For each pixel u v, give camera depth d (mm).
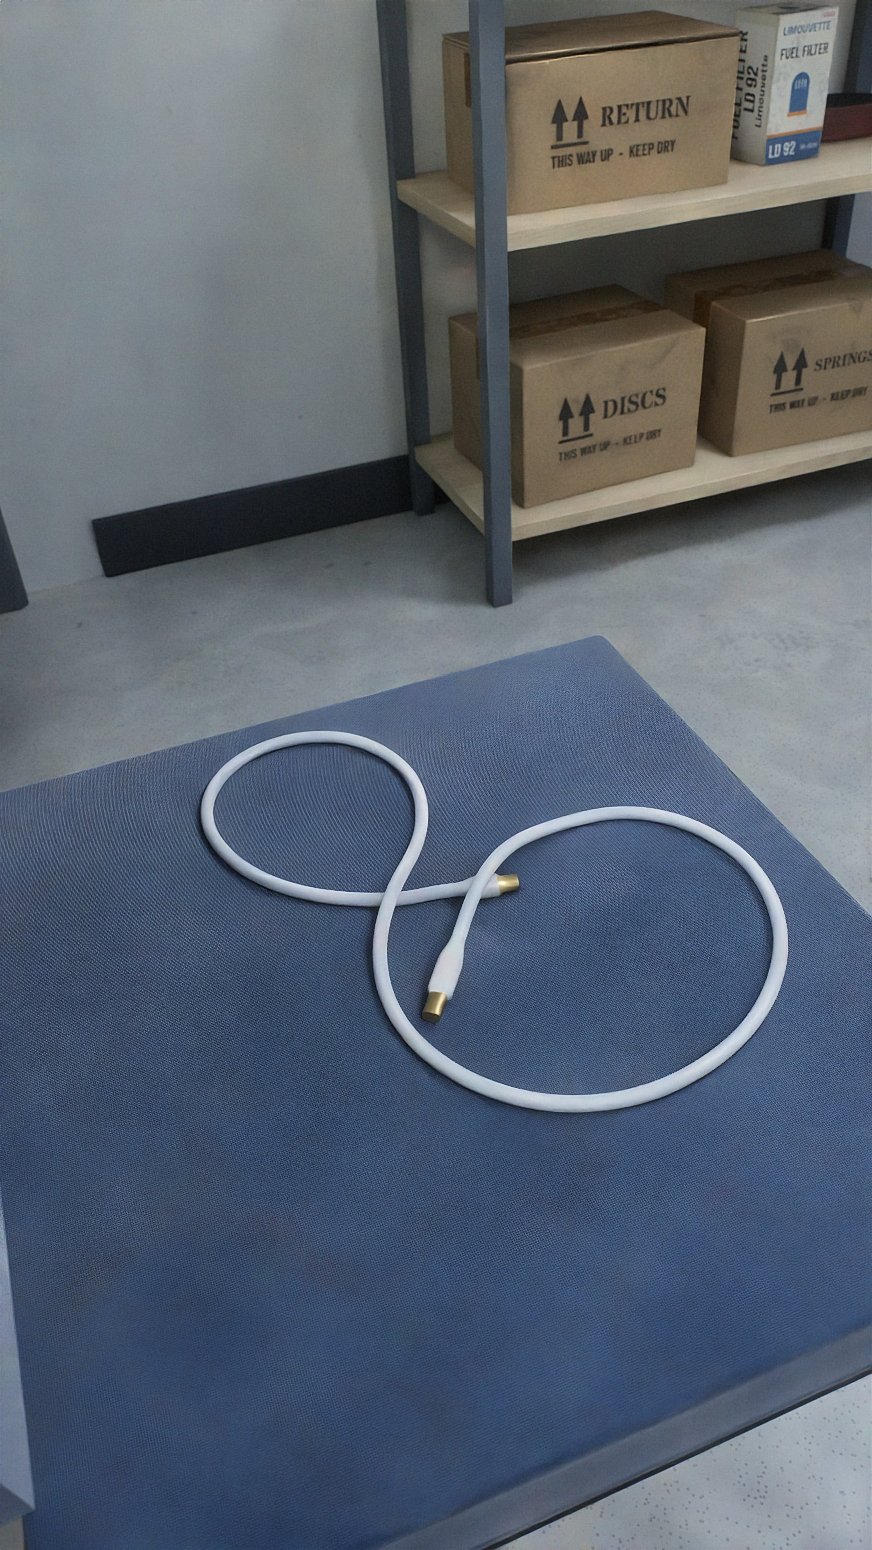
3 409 1638
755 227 1881
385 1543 368
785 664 1544
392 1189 461
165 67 1473
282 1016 530
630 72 1388
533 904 576
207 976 551
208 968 555
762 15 1479
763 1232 438
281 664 1609
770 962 539
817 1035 506
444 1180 462
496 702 708
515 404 1590
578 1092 491
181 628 1696
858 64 1750
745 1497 792
